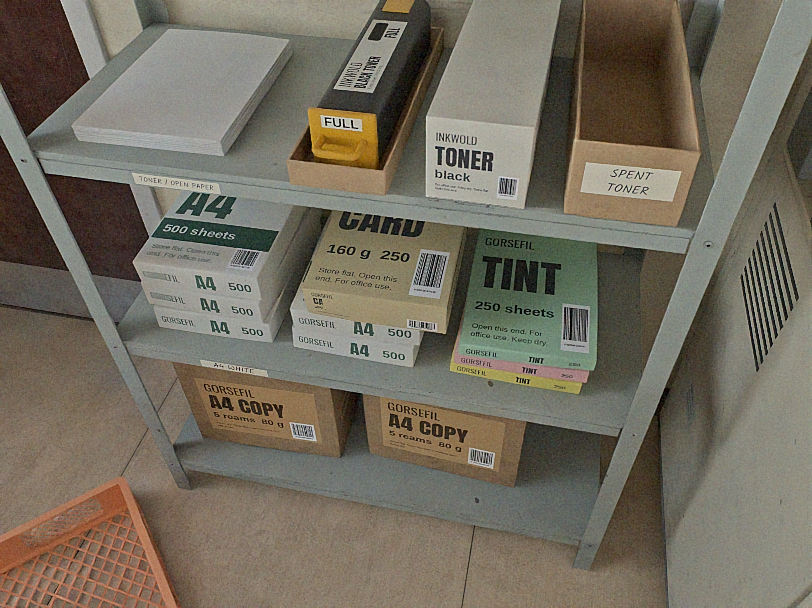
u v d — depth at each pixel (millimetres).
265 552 1431
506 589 1370
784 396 876
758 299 1022
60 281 1801
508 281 1149
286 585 1383
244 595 1371
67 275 1776
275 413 1361
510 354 1049
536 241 1219
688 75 817
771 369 932
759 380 970
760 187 1088
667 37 988
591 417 1054
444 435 1320
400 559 1416
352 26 1130
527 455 1444
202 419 1430
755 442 952
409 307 1010
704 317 1300
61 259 1736
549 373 1063
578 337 1061
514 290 1134
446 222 839
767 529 870
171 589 1366
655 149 715
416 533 1454
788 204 959
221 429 1445
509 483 1382
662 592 1361
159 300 1151
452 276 1043
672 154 715
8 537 1368
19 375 1771
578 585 1373
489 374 1098
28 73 1346
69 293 1830
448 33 1103
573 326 1077
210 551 1435
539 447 1457
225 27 1181
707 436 1173
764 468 907
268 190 865
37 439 1635
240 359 1146
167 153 899
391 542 1441
